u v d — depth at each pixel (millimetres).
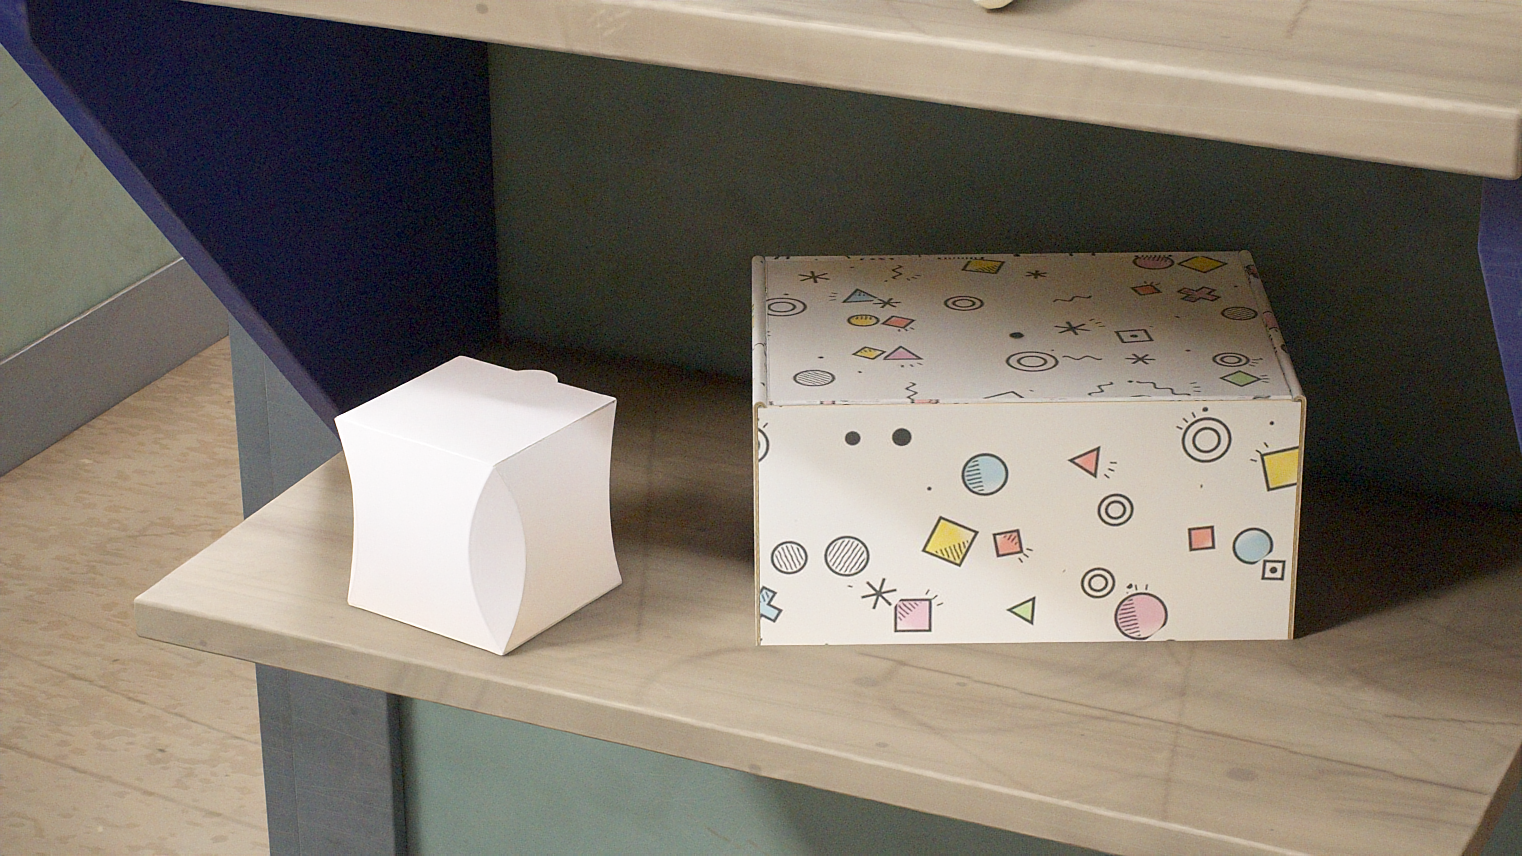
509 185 1610
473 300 1610
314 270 1475
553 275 1619
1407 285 1435
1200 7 1086
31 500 3185
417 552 1338
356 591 1370
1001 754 1262
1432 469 1462
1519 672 1316
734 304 1581
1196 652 1334
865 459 1311
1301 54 1040
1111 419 1305
